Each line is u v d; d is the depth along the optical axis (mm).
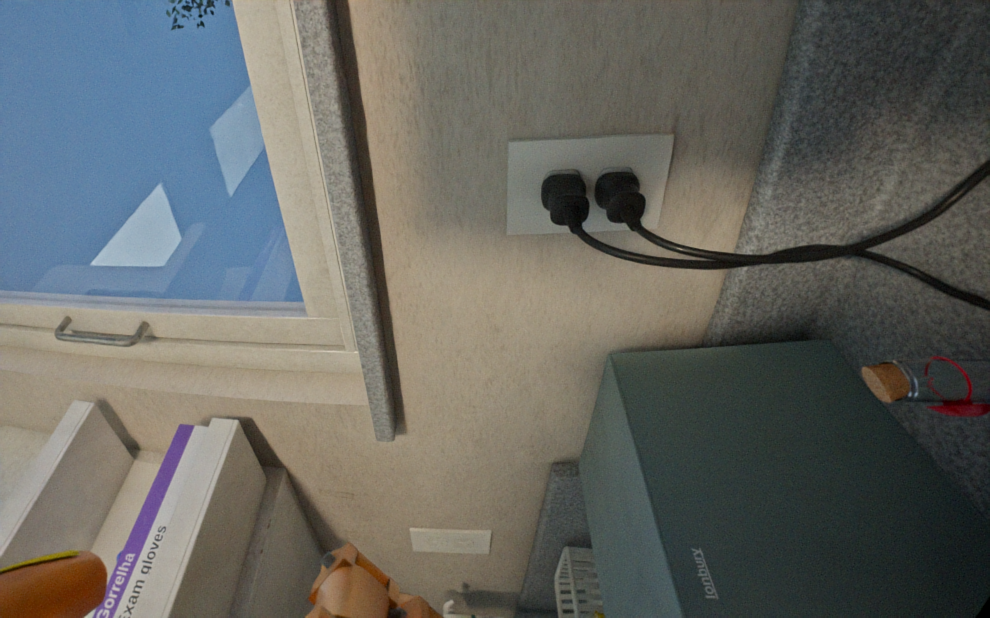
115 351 654
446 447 587
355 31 347
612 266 420
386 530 734
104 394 638
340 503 701
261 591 546
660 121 349
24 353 685
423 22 338
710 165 360
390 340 499
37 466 534
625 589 335
